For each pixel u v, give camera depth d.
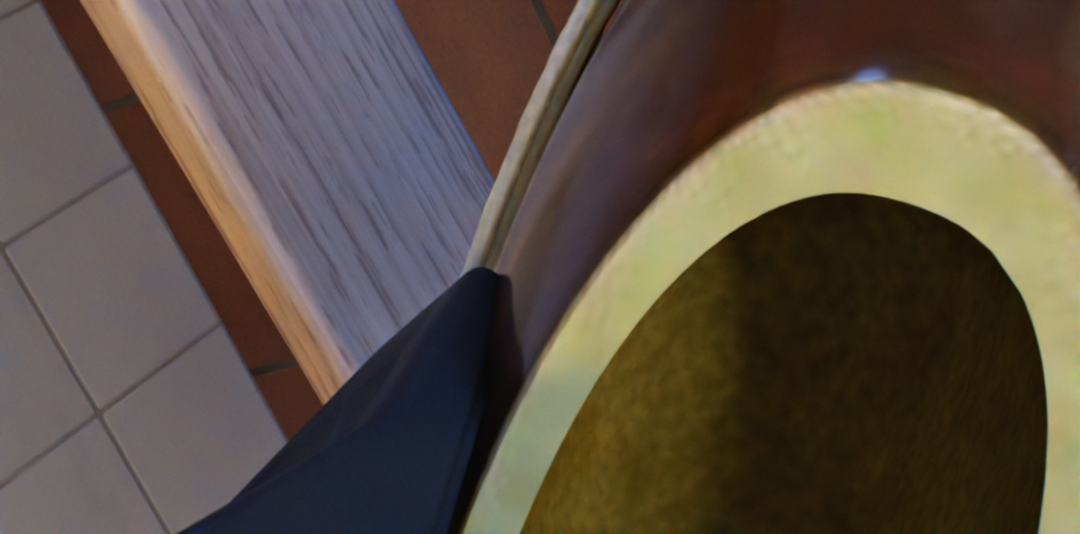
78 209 1.625
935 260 0.203
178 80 0.344
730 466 0.214
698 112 0.123
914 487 0.199
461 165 0.387
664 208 0.122
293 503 0.109
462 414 0.130
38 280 1.584
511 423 0.128
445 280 0.377
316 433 0.141
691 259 0.123
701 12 0.129
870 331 0.210
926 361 0.203
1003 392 0.183
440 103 0.387
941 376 0.200
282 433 1.735
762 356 0.214
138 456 1.621
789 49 0.122
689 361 0.214
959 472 0.190
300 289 0.352
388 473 0.118
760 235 0.210
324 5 0.372
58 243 1.604
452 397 0.130
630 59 0.135
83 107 1.648
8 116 1.594
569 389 0.127
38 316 1.578
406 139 0.378
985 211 0.119
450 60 1.445
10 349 1.554
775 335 0.213
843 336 0.212
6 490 1.528
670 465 0.214
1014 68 0.119
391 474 0.119
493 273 0.147
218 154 0.346
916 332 0.205
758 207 0.122
